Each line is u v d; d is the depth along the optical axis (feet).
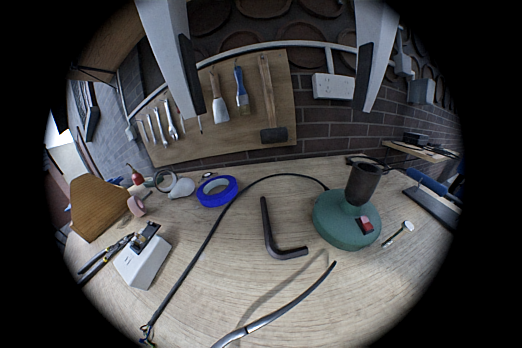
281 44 0.631
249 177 1.039
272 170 1.097
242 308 0.170
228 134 1.173
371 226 0.227
